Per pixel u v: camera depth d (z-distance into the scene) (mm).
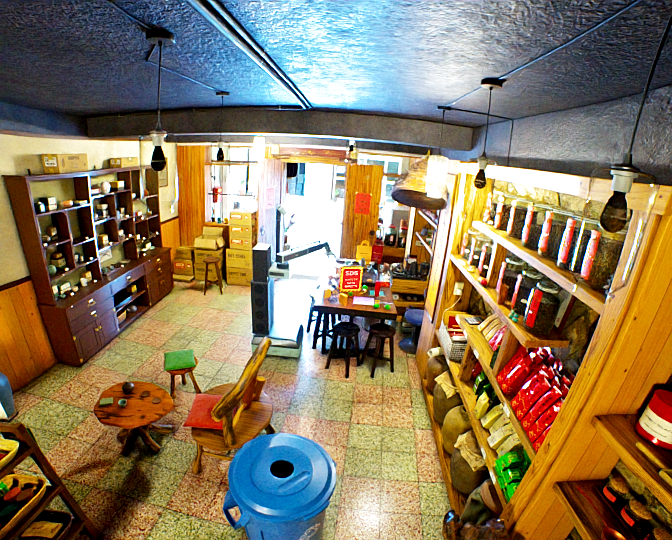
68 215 3024
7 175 2263
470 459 1843
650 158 1001
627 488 964
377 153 5272
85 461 1986
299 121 3100
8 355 2422
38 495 1269
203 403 2175
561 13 636
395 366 3731
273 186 5251
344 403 3077
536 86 1254
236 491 1385
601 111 1253
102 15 792
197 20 854
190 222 5739
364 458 2435
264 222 5230
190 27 906
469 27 806
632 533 889
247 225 5282
